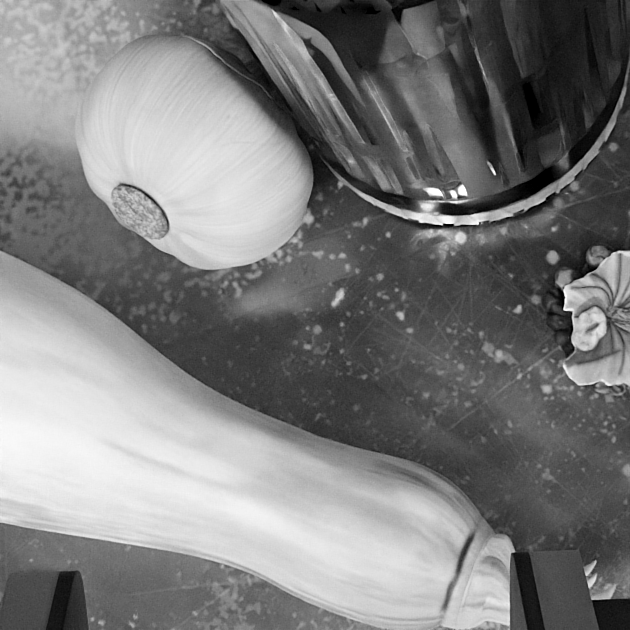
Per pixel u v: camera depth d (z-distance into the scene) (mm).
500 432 401
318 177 420
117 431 364
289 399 411
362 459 373
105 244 427
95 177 393
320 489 366
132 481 365
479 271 408
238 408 378
